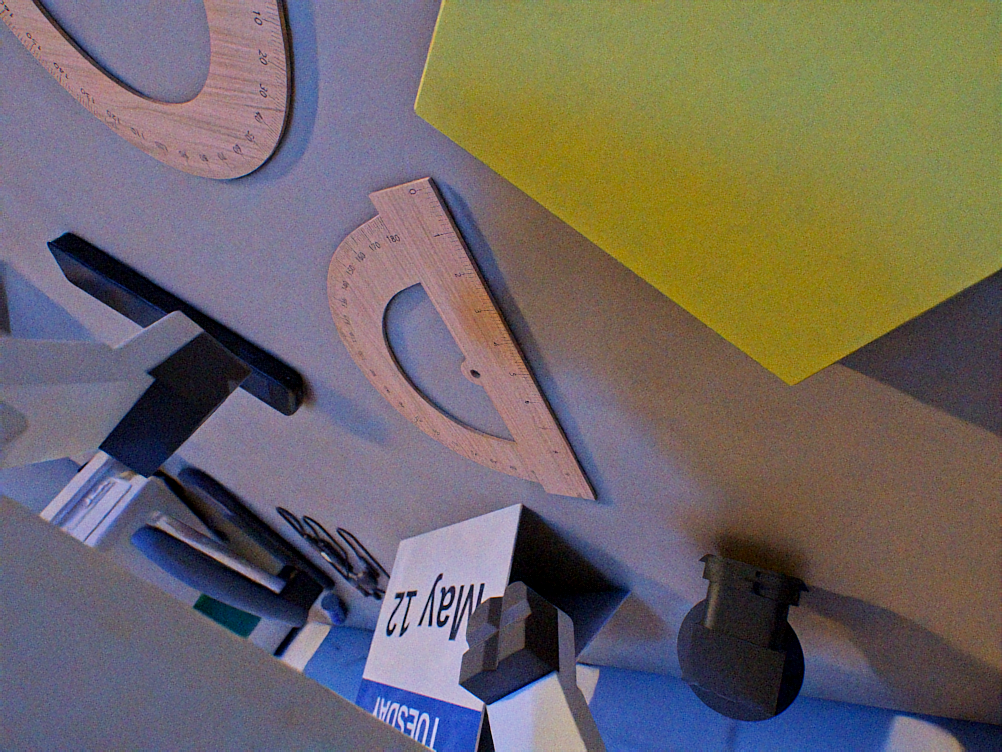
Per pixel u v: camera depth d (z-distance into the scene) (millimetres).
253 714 52
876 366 95
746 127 68
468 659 111
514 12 70
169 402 79
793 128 66
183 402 79
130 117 136
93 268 197
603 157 79
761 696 136
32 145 170
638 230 85
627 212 83
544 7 68
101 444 83
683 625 160
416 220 117
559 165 83
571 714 99
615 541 184
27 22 128
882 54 57
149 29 115
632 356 120
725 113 68
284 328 181
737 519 145
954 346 87
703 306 89
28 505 635
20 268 254
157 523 364
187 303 200
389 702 223
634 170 78
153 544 357
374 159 113
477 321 132
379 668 246
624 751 254
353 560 369
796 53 60
